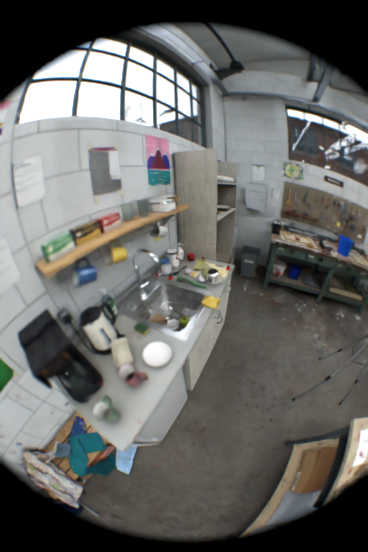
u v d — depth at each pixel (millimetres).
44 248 420
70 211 580
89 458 425
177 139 1084
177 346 766
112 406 461
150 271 1275
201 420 1056
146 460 711
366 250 1781
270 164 2045
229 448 805
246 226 2914
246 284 2667
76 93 257
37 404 440
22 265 421
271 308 2159
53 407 546
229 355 1614
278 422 920
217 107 1497
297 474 329
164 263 1253
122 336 766
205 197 1236
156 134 858
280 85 866
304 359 1415
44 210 455
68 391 473
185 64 566
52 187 446
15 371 365
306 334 1697
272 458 630
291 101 1042
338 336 1543
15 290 401
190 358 869
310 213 2141
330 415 769
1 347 314
